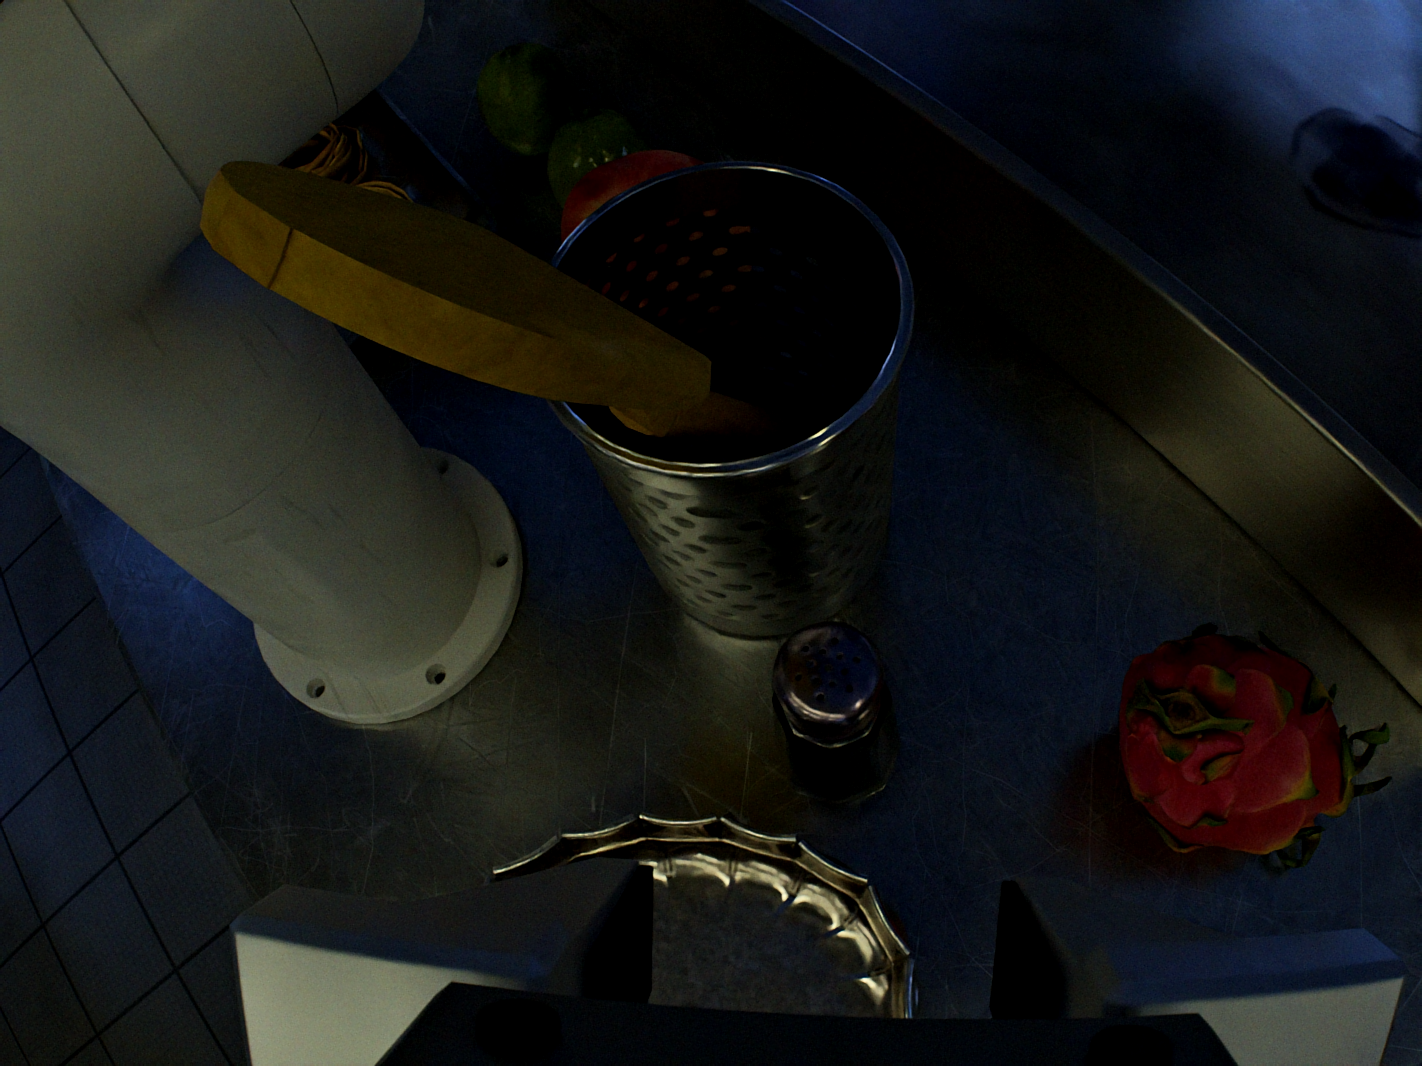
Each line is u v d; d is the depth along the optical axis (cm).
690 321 41.1
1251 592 42.0
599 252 35.3
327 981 8.8
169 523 30.1
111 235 21.5
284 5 21.3
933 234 48.5
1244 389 37.2
